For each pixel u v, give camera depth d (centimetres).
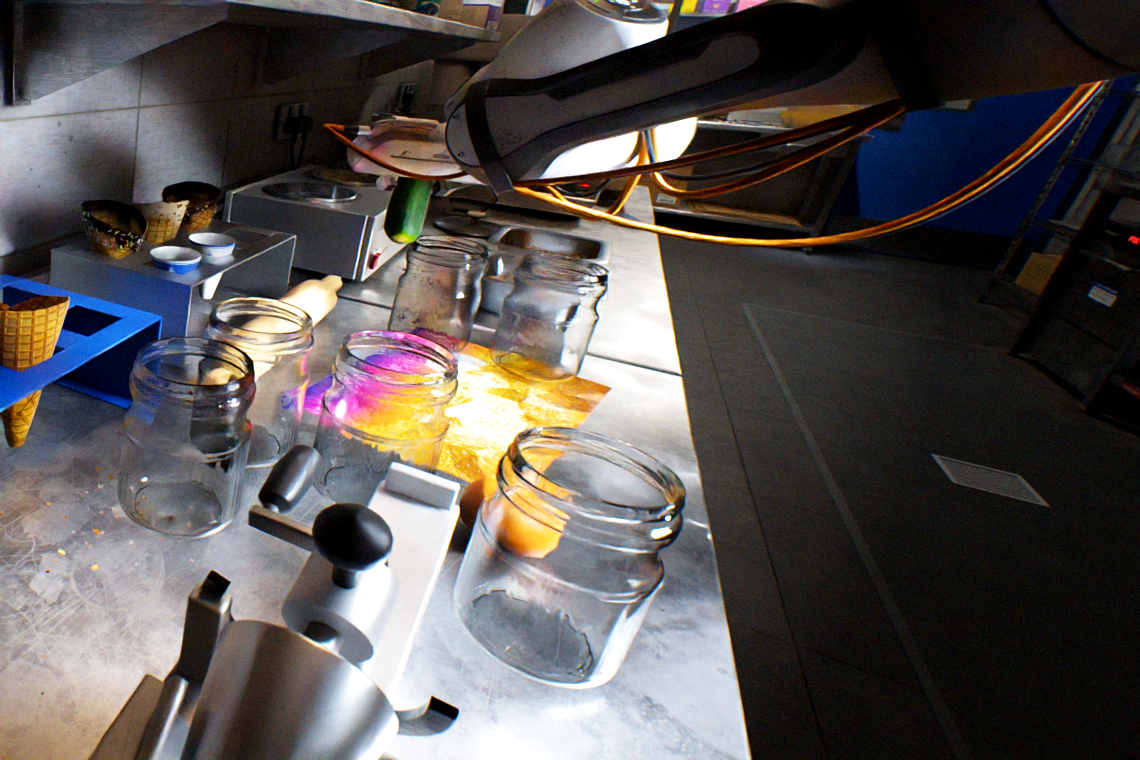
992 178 41.0
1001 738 120.8
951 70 33.8
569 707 38.2
